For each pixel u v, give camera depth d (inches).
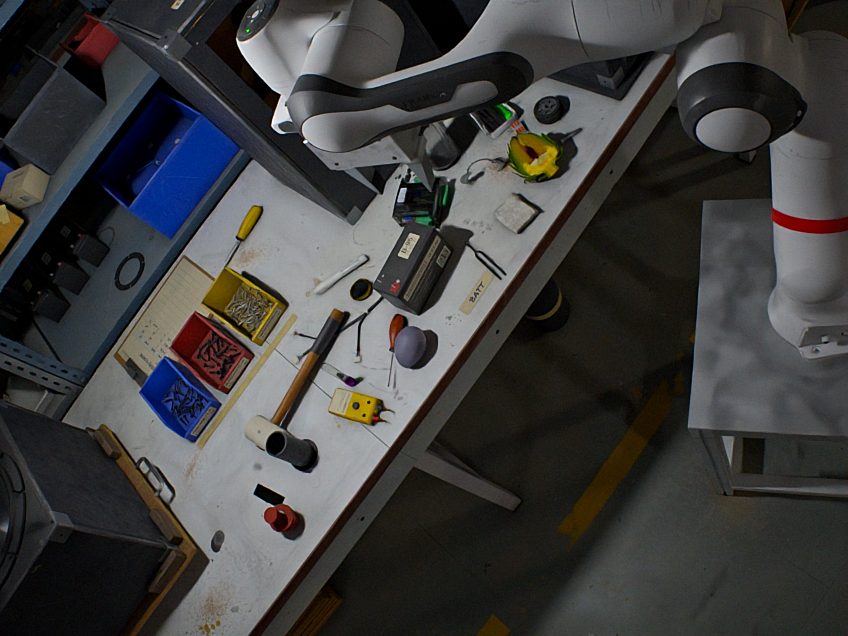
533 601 71.70
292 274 62.51
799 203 29.99
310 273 61.57
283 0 28.92
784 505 64.25
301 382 55.72
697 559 66.05
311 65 27.99
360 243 60.35
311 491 52.49
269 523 49.88
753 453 67.71
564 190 53.23
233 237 68.20
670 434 72.49
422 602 77.07
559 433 78.21
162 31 43.77
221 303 63.84
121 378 67.58
